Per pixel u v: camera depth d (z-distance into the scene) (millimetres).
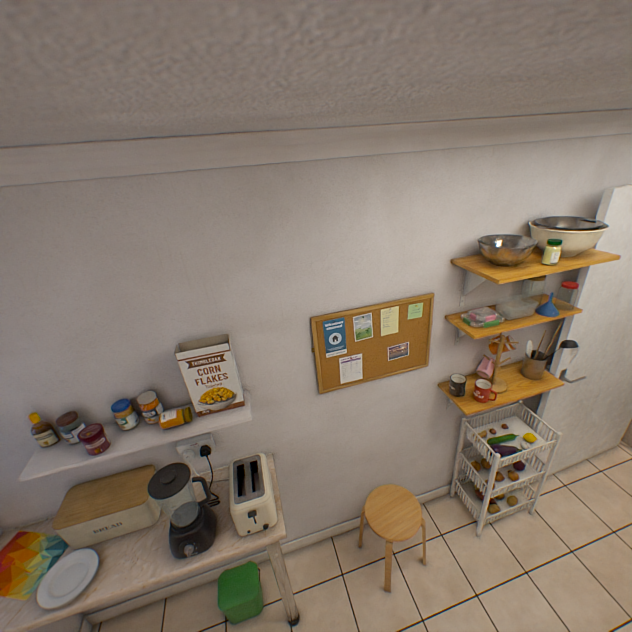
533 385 1745
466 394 1720
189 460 1454
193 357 1202
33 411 1214
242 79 298
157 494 1106
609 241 1516
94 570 1216
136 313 1171
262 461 1405
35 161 894
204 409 1315
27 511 1391
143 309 1172
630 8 197
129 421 1268
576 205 1557
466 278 1535
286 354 1435
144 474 1414
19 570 1256
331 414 1674
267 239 1195
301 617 1779
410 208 1310
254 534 1315
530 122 1264
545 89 525
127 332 1191
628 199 1438
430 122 1102
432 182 1289
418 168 1248
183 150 982
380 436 1864
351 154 1149
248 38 199
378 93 438
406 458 2029
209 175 1052
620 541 1998
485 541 2050
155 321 1203
